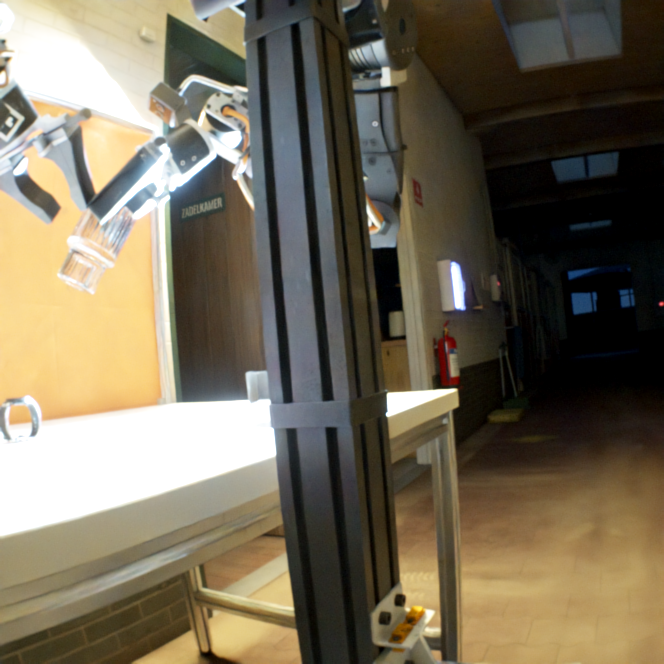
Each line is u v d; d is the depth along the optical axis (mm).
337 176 363
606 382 7667
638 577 1427
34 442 690
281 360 365
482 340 5567
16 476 431
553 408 5747
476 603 1535
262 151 364
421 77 4700
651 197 10339
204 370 2623
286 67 355
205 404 1283
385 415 384
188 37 1818
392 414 745
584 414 4992
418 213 4005
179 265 2694
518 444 4036
